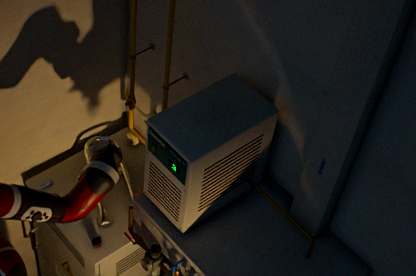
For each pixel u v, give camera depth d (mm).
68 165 2646
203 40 2155
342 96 1695
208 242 2021
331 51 1742
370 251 1990
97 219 2498
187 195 1879
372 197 1876
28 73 2295
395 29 1480
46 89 2404
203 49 2177
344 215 2007
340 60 1644
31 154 2574
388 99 1667
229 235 2045
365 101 1642
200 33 2150
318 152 1868
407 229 1826
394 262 1929
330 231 2091
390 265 1949
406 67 1579
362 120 1701
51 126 2549
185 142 1815
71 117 2596
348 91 1671
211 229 2052
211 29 2095
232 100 1935
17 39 2167
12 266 1969
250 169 2048
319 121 1806
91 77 2527
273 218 2101
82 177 2011
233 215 2094
